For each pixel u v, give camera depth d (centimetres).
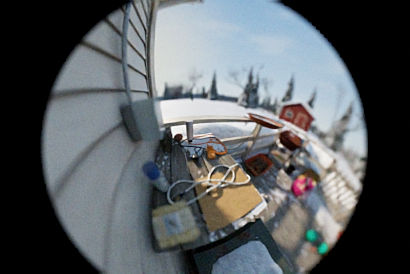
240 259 10.1
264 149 172.8
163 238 9.1
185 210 16.1
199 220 17.9
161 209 15.2
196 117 60.4
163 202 21.3
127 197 11.7
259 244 14.3
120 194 10.0
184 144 51.5
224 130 124.2
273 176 108.4
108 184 7.4
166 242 8.5
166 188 24.2
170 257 10.3
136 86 19.0
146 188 22.5
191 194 25.4
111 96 8.9
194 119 55.3
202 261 11.6
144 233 10.1
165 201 21.8
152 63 25.1
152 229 13.8
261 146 139.7
